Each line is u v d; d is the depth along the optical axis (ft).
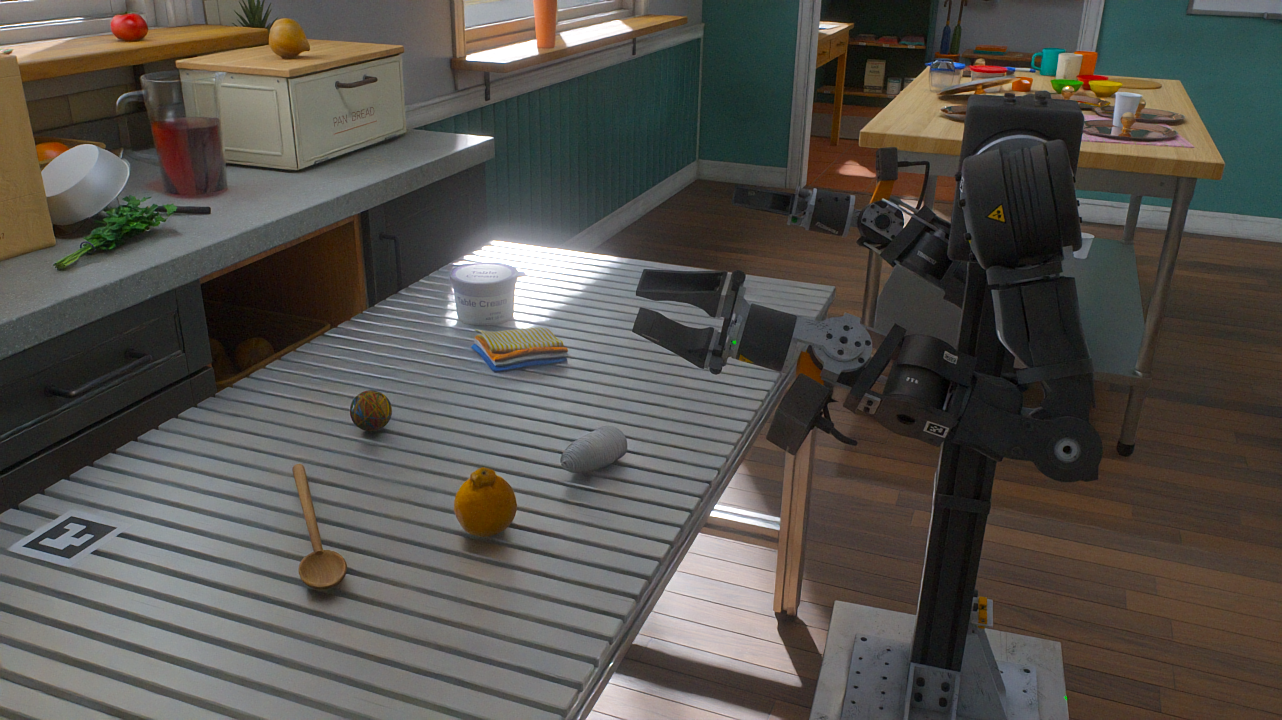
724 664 7.040
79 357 4.848
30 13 6.844
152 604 3.520
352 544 3.869
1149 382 9.489
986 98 3.558
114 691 3.132
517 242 13.191
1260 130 16.018
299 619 3.460
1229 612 7.668
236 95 6.695
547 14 11.876
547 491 4.243
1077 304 3.050
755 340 3.225
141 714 3.046
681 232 16.340
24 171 5.080
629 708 6.638
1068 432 3.031
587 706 3.387
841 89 22.035
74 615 3.458
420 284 6.504
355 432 4.682
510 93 12.377
